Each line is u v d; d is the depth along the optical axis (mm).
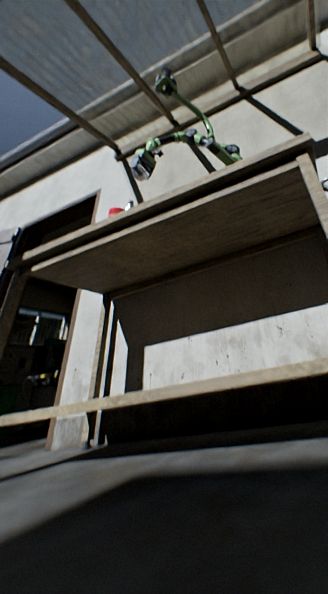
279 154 807
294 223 1192
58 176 2846
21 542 394
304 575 238
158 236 1118
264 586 233
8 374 3981
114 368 1413
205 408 1130
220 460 650
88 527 407
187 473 591
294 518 334
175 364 1280
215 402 1125
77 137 2699
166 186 1976
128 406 1278
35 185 2986
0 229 2820
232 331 1241
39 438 2216
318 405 974
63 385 1499
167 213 943
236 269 1390
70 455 1098
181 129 2266
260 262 1351
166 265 1379
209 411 1118
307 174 759
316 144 1567
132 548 328
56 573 303
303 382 1027
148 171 1198
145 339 1418
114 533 374
